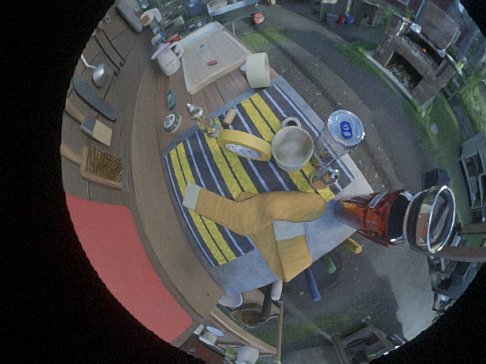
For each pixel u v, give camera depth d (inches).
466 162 40.59
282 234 10.19
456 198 38.09
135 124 9.54
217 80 16.68
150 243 5.45
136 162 8.28
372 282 31.00
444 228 2.32
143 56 12.24
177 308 2.33
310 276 10.24
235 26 85.90
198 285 6.52
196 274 7.49
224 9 62.01
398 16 31.51
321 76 61.12
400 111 55.80
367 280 31.75
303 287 27.27
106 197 3.15
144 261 3.30
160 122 14.75
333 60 66.06
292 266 8.88
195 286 6.14
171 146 13.47
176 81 17.43
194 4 105.74
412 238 2.78
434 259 23.86
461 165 44.90
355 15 81.67
